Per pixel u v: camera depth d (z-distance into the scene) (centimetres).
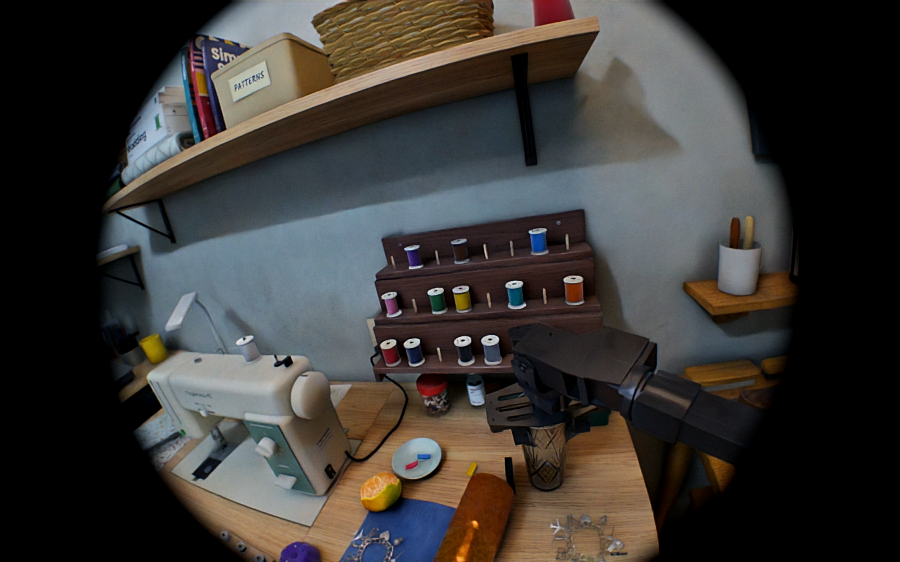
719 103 47.3
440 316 60.5
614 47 49.0
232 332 98.0
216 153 54.6
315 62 49.1
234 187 77.8
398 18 38.2
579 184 58.8
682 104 49.3
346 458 61.6
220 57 52.6
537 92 54.8
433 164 64.0
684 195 54.6
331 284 80.9
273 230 79.4
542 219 61.4
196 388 52.5
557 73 49.3
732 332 60.7
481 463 56.5
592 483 47.8
